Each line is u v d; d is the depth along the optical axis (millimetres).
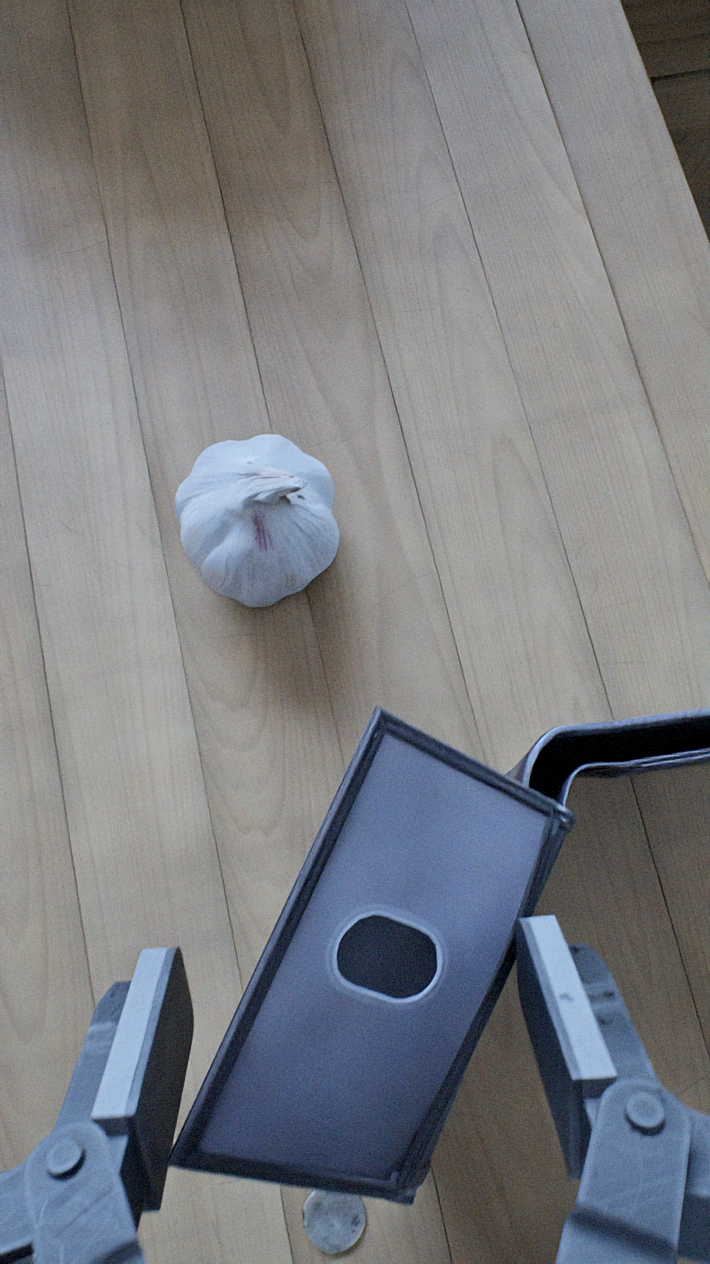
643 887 241
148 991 139
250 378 274
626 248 287
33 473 265
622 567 262
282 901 238
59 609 256
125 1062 125
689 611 259
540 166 294
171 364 274
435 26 307
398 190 291
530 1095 229
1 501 263
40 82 298
